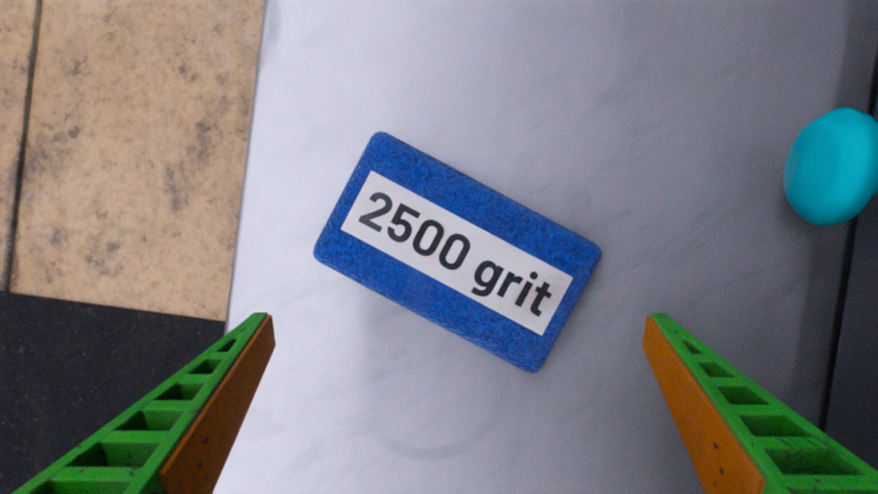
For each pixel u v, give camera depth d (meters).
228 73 1.110
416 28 0.213
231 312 0.217
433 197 0.193
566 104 0.213
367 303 0.216
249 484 0.219
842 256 0.214
